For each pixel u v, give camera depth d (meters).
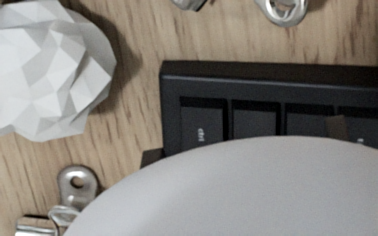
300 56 0.339
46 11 0.323
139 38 0.343
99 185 0.384
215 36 0.339
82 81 0.320
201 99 0.338
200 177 0.143
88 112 0.345
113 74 0.337
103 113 0.363
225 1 0.330
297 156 0.144
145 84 0.354
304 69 0.335
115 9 0.337
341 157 0.144
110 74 0.334
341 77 0.329
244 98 0.335
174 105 0.343
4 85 0.314
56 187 0.387
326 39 0.334
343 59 0.337
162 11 0.335
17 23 0.318
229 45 0.340
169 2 0.333
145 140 0.368
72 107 0.321
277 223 0.128
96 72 0.324
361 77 0.329
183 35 0.340
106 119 0.365
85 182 0.381
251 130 0.336
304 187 0.136
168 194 0.142
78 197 0.386
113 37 0.344
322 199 0.133
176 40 0.341
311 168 0.140
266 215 0.130
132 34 0.342
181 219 0.134
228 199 0.135
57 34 0.315
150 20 0.338
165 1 0.333
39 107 0.318
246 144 0.150
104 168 0.378
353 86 0.325
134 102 0.359
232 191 0.137
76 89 0.319
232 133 0.343
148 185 0.147
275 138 0.152
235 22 0.334
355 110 0.327
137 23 0.339
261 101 0.334
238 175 0.141
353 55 0.336
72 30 0.322
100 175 0.381
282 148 0.147
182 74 0.336
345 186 0.136
